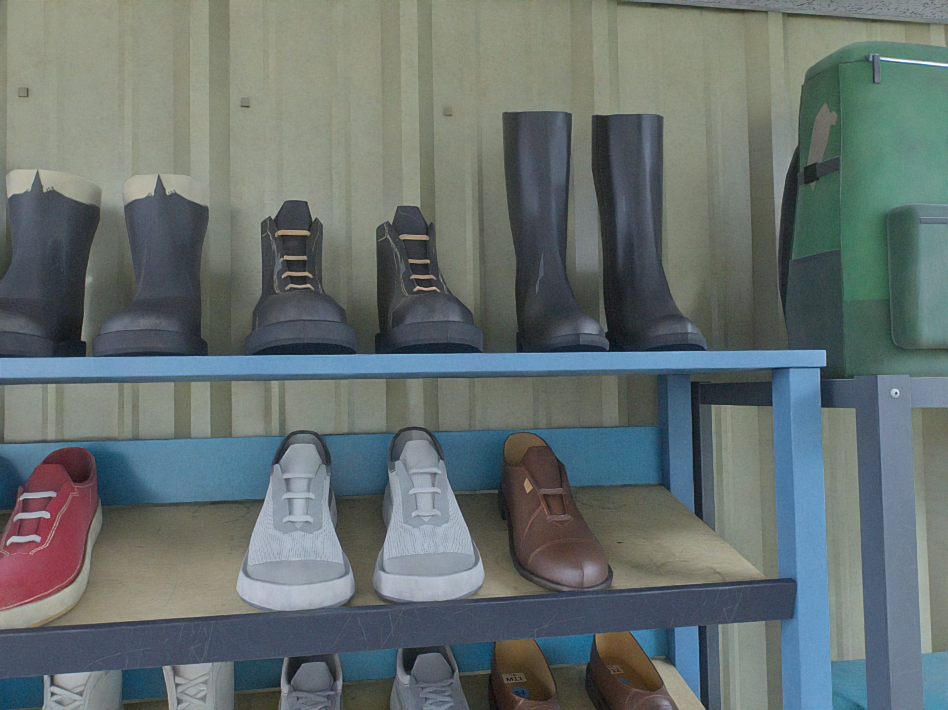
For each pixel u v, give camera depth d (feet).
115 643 2.582
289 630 2.679
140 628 2.587
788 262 3.947
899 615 2.805
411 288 3.250
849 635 4.548
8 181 3.217
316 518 3.072
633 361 2.920
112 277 3.941
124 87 3.980
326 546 2.949
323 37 4.182
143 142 3.997
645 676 3.688
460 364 2.806
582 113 4.374
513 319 4.293
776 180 4.508
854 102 3.453
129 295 3.939
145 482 3.682
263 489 3.774
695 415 4.163
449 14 4.310
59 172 3.210
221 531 3.461
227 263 4.027
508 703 3.370
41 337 2.776
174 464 3.708
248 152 4.086
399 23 4.168
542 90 4.382
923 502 4.682
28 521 2.942
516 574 3.169
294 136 4.132
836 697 3.392
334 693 3.211
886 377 2.840
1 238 3.846
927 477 4.681
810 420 3.054
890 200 3.375
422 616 2.756
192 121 3.955
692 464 4.087
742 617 2.990
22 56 3.915
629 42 4.488
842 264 3.398
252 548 2.974
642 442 4.120
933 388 2.885
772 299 4.492
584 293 4.338
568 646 4.000
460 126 4.291
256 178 4.087
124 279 3.938
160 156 4.008
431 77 4.266
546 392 4.297
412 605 2.757
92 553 3.232
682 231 4.491
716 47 4.574
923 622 4.645
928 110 3.478
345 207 4.148
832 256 3.441
